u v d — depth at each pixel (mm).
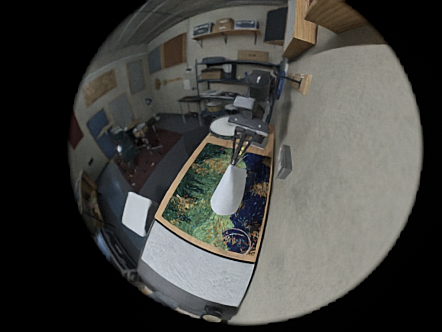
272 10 520
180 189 493
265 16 701
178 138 2108
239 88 2006
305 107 335
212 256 264
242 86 1959
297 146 366
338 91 136
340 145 134
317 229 117
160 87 2231
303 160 288
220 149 756
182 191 487
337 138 145
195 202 458
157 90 2323
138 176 1214
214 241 326
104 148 836
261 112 258
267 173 641
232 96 1762
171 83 2113
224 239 341
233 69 1531
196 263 215
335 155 145
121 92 1077
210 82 2008
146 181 1212
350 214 66
